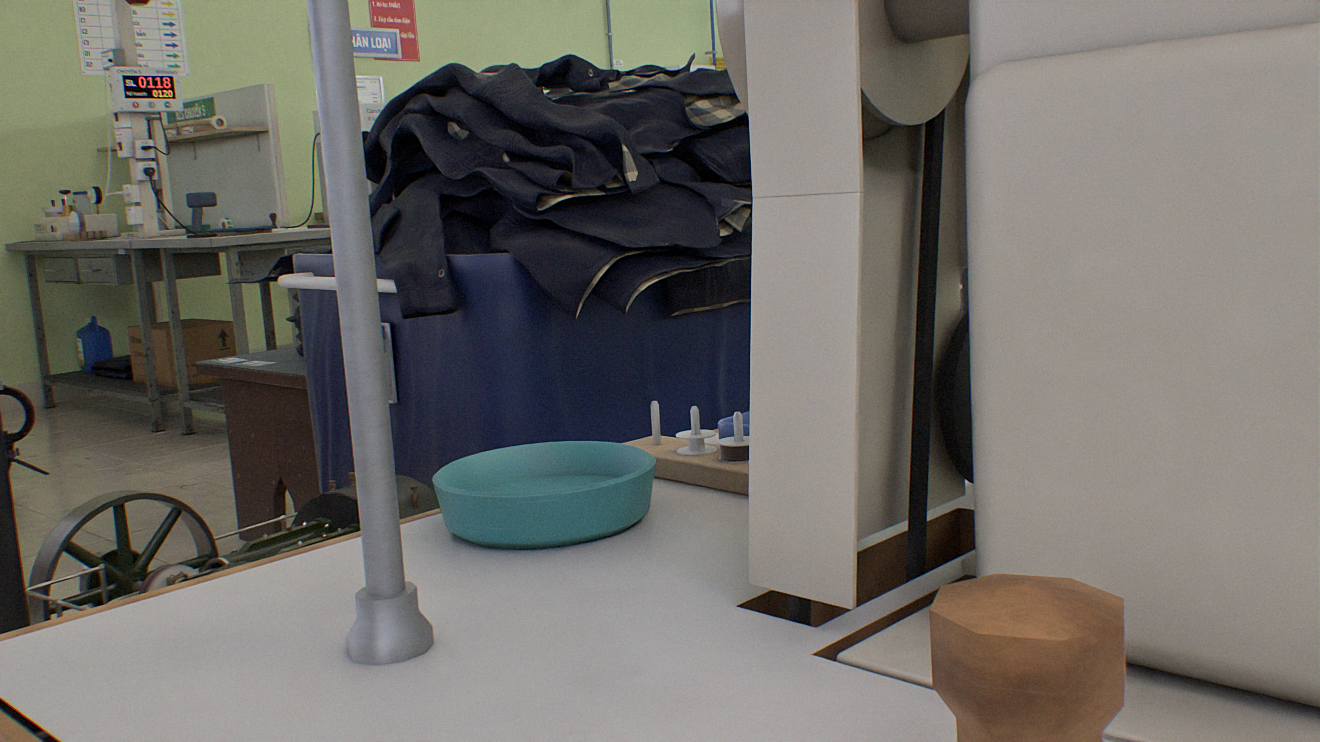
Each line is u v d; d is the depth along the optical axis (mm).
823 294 387
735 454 584
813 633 395
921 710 336
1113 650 203
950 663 211
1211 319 317
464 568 488
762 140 399
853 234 378
